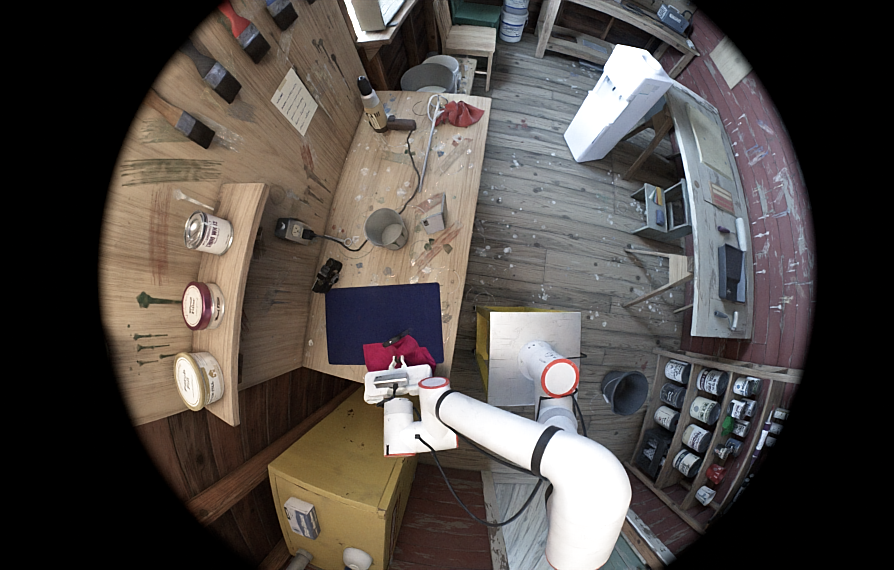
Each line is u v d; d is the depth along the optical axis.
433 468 1.495
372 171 0.847
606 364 1.614
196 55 0.154
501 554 0.746
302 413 0.893
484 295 1.685
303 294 0.741
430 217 0.664
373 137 0.866
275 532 0.514
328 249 0.812
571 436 0.272
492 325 0.812
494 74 1.934
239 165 0.395
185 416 0.318
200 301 0.284
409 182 0.839
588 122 1.450
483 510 1.110
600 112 1.300
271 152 0.482
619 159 1.819
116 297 0.138
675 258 1.149
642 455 1.349
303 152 0.605
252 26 0.232
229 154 0.358
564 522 0.200
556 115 1.871
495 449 0.331
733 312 0.906
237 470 0.445
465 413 0.405
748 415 0.679
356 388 1.399
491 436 0.340
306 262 0.736
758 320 0.867
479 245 1.728
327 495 0.518
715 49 0.805
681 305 1.658
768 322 0.774
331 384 1.176
